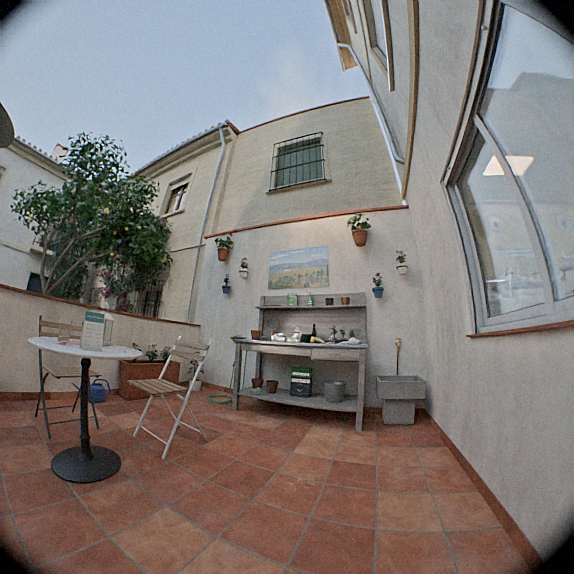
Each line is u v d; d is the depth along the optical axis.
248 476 1.015
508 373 0.662
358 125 3.667
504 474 0.488
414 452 1.196
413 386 1.764
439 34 0.620
